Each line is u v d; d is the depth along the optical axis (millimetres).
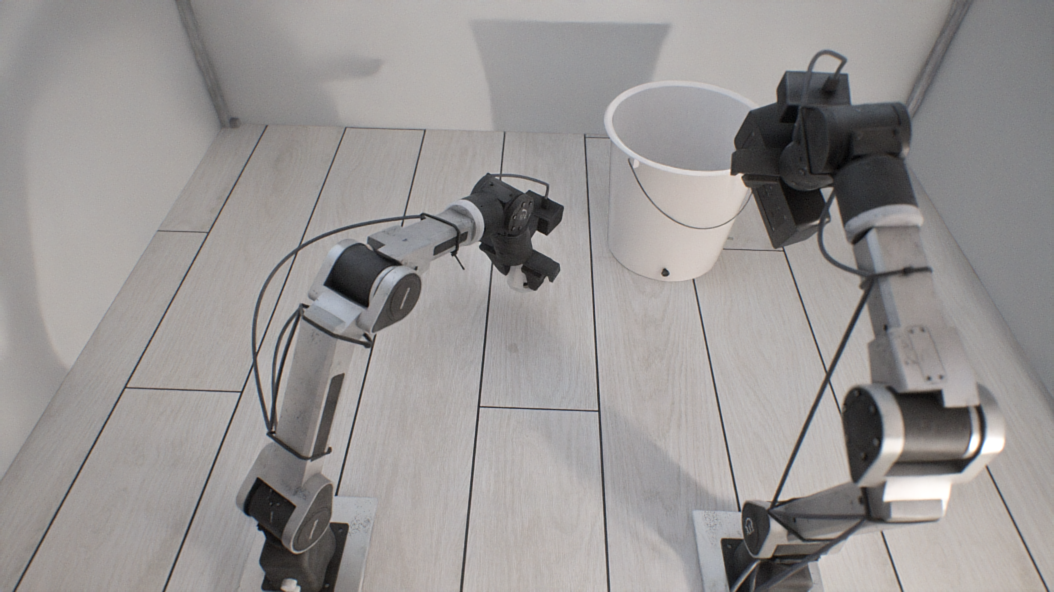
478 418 998
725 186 1030
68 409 1002
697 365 1071
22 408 955
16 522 880
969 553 865
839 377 1058
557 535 876
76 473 930
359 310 679
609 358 1079
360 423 990
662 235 1114
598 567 847
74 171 1046
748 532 751
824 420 1002
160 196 1288
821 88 696
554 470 940
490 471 938
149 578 832
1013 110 1140
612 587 830
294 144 1486
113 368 1055
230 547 860
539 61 1402
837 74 673
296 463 714
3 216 909
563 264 1229
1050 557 862
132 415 996
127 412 999
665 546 867
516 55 1394
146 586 826
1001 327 1134
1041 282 1064
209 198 1352
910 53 1359
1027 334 1091
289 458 717
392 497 910
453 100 1476
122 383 1036
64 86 1018
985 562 857
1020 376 1063
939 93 1352
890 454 489
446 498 910
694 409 1013
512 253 966
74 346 1059
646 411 1010
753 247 1267
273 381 831
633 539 873
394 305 689
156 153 1270
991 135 1193
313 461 722
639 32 1348
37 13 958
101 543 862
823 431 989
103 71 1107
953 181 1297
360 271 691
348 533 865
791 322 1137
